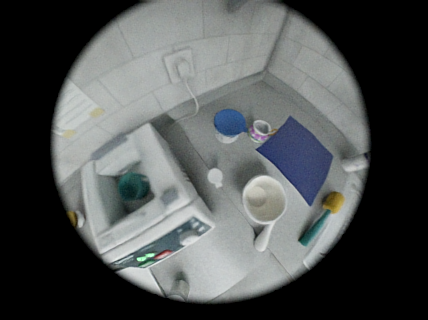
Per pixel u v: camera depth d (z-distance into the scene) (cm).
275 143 36.9
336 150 35.6
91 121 20.4
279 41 34.9
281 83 47.1
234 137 32.2
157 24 14.7
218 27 21.4
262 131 37.5
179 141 37.3
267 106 45.7
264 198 27.4
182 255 21.9
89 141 23.4
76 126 18.0
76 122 17.5
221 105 45.3
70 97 13.5
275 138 37.9
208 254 22.2
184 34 19.2
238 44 29.2
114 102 21.7
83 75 13.0
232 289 64.8
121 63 16.6
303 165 33.0
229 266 20.6
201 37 21.9
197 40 22.1
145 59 19.1
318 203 26.8
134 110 27.5
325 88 31.1
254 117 42.5
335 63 23.1
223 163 33.8
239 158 34.6
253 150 35.8
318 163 33.1
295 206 27.1
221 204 28.3
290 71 39.9
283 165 33.1
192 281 18.5
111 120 24.5
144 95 26.1
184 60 23.4
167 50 20.4
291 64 37.5
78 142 20.9
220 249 22.8
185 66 23.8
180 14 15.1
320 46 23.9
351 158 27.8
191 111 43.7
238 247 22.9
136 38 14.7
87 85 14.8
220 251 22.6
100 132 24.4
